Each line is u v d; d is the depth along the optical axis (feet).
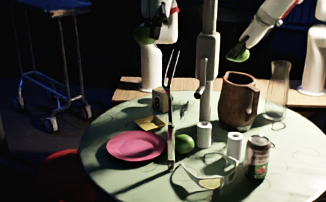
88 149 3.827
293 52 14.798
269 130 4.173
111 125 4.292
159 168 3.520
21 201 6.770
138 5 10.337
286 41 16.233
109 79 12.223
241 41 4.193
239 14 10.061
